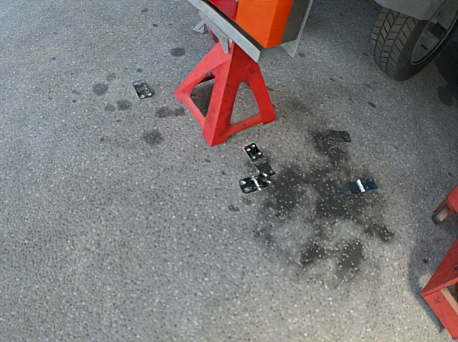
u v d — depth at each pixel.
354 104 0.970
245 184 0.759
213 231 0.699
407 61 0.892
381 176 0.834
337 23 1.239
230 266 0.663
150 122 0.831
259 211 0.737
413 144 0.921
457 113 1.063
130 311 0.587
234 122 0.863
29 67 0.900
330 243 0.714
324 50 1.105
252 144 0.830
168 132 0.821
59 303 0.569
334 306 0.637
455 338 0.542
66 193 0.698
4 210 0.650
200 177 0.764
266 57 0.466
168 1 1.162
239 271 0.659
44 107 0.820
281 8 0.375
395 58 0.864
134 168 0.755
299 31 0.439
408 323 0.623
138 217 0.694
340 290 0.657
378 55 0.931
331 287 0.659
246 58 0.716
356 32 1.226
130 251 0.652
